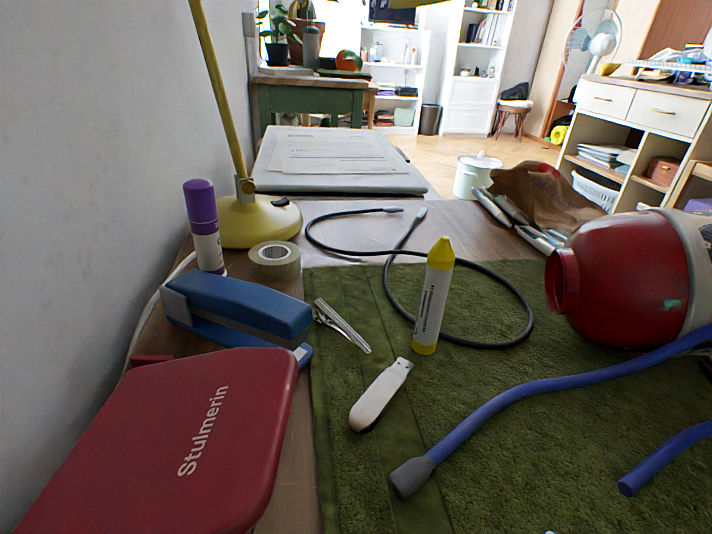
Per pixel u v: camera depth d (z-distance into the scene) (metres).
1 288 0.177
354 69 1.554
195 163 0.558
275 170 0.614
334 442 0.214
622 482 0.198
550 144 4.365
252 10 1.716
